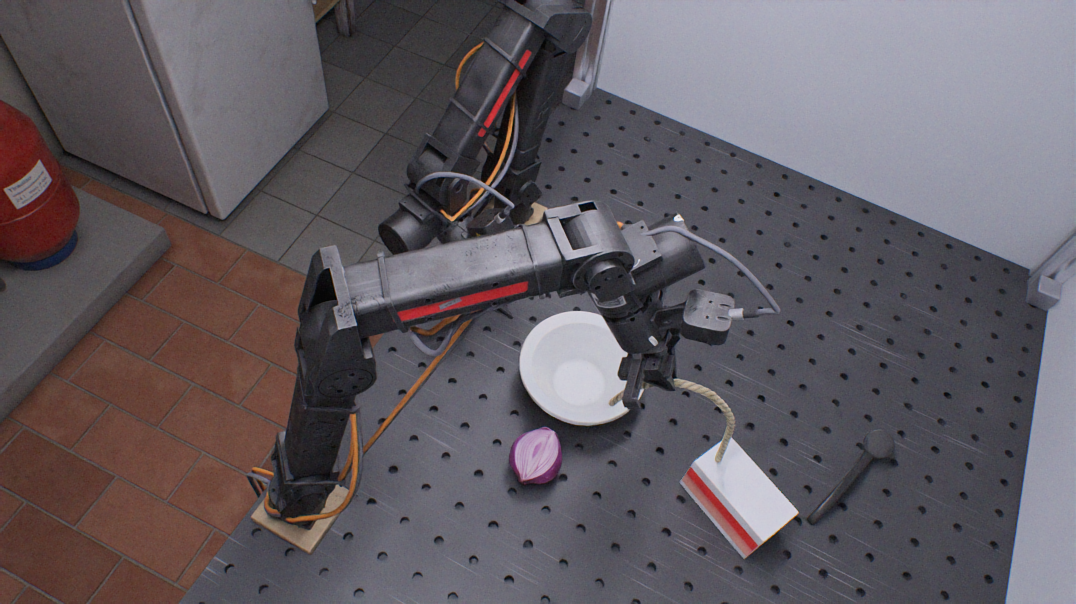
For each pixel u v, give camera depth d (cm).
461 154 98.4
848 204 139.7
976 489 110.4
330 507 98.7
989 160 123.9
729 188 139.1
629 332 79.0
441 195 99.9
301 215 231.4
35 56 198.2
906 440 113.8
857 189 139.8
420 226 102.8
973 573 103.4
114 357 200.0
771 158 143.8
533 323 119.1
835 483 108.9
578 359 114.8
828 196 140.3
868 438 109.8
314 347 68.2
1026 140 118.7
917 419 116.0
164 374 198.6
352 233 229.5
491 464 105.7
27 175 177.8
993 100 116.7
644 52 139.9
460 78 272.0
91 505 178.7
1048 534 99.4
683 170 140.5
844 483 105.5
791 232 134.6
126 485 181.8
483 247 67.8
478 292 67.0
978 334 126.0
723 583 99.6
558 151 140.2
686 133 146.1
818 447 111.8
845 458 111.2
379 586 95.5
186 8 174.6
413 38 281.6
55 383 194.4
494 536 100.3
